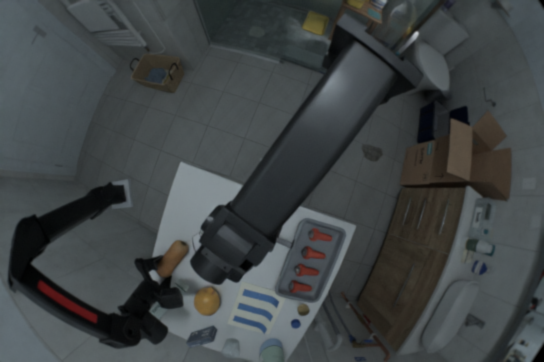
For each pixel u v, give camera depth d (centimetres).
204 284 50.1
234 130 138.9
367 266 134.3
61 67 79.0
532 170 33.8
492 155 69.4
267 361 38.7
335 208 136.7
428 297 64.9
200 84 140.8
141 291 33.4
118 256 81.4
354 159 139.0
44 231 17.8
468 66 93.9
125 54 130.4
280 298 49.9
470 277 61.4
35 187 76.2
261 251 17.1
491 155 70.4
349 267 134.2
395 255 107.9
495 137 62.8
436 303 60.6
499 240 51.6
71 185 122.8
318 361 57.6
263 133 139.1
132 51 123.2
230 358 50.5
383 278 108.8
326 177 138.0
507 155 55.6
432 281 67.9
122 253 86.2
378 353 63.4
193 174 51.9
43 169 91.9
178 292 35.4
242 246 17.8
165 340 47.1
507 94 52.9
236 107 140.0
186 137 138.1
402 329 68.6
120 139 137.4
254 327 49.1
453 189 76.4
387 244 121.5
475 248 51.3
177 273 50.2
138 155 136.8
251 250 17.3
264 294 49.9
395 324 75.8
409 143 140.8
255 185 16.4
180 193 51.6
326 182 137.7
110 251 81.0
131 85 140.4
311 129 14.6
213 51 142.8
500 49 48.0
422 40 104.8
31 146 75.0
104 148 136.8
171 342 47.5
